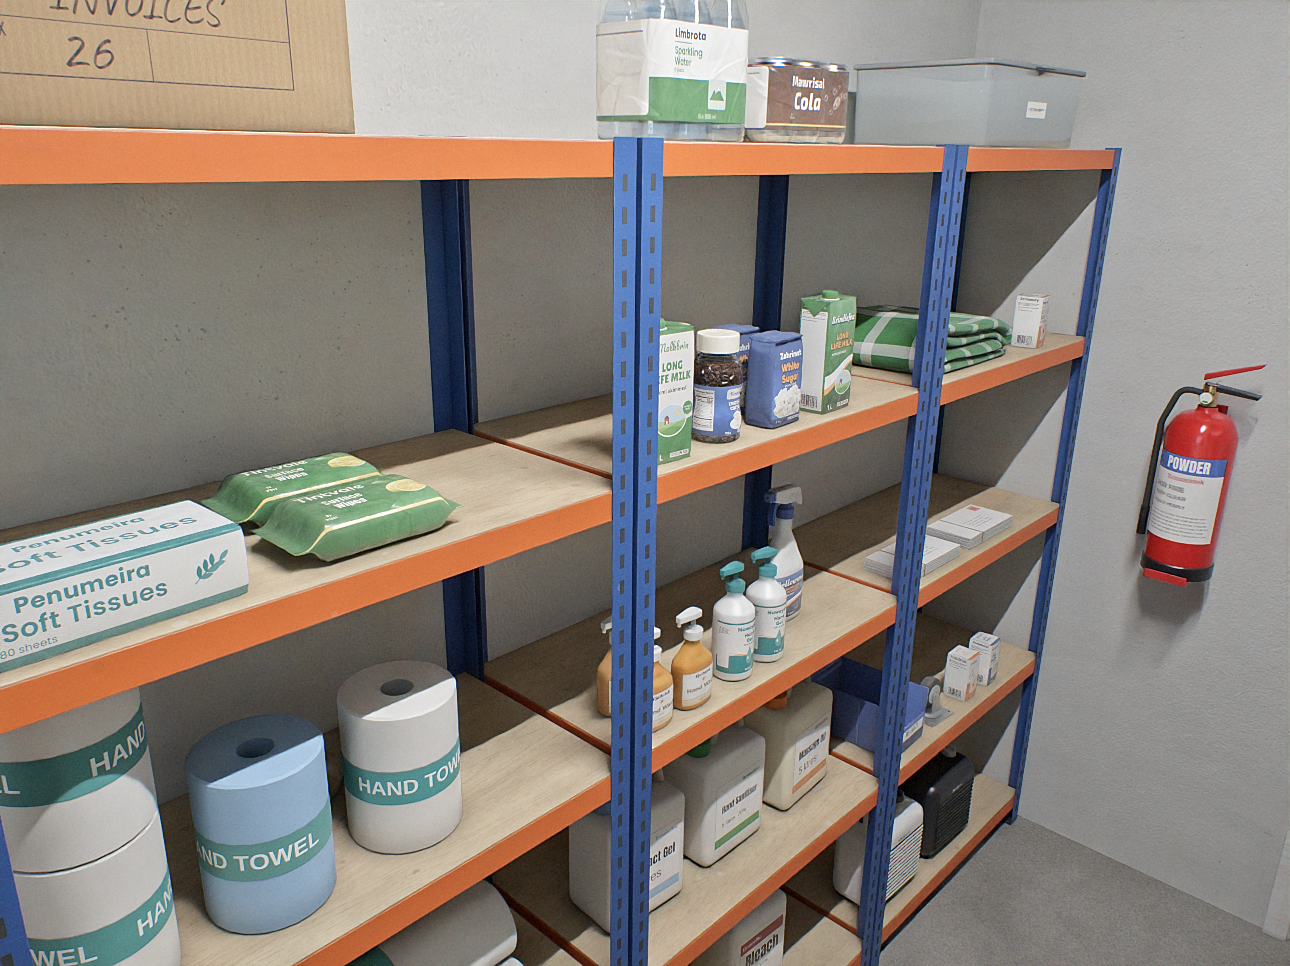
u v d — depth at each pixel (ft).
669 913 5.856
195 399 4.209
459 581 5.486
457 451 4.812
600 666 5.177
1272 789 7.934
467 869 4.175
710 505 7.025
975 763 9.768
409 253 4.798
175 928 3.573
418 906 4.016
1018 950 7.949
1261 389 7.370
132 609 2.989
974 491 8.780
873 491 8.715
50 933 3.192
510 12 4.905
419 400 5.033
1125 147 7.642
